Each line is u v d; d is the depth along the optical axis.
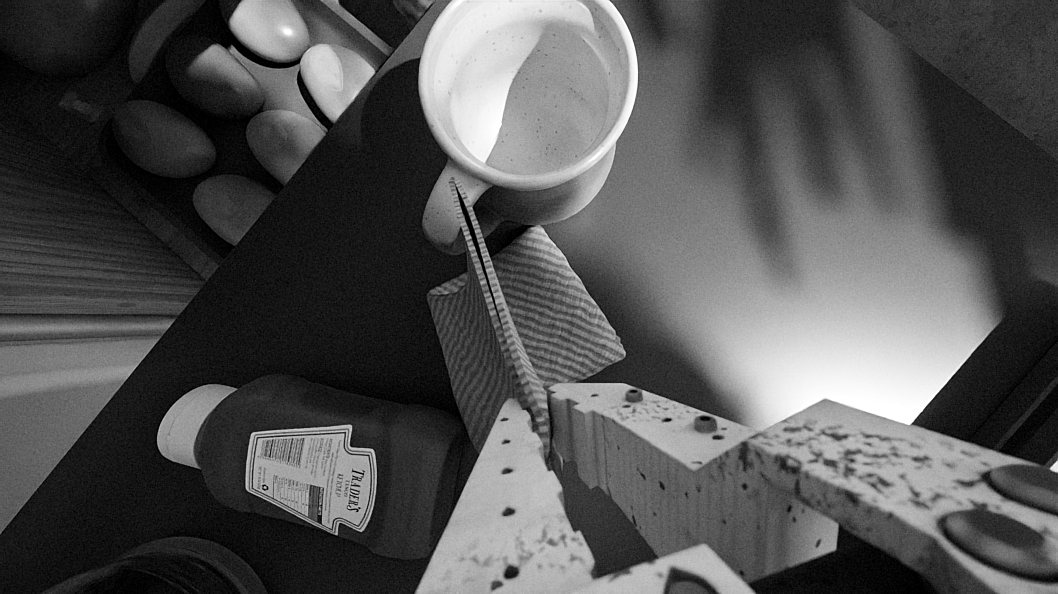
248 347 0.260
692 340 0.246
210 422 0.207
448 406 0.253
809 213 0.244
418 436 0.200
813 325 0.243
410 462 0.197
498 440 0.072
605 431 0.077
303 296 0.259
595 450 0.081
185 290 0.453
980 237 0.238
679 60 0.249
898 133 0.242
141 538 0.262
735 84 0.247
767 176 0.245
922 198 0.240
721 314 0.245
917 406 0.239
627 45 0.154
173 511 0.261
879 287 0.241
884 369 0.240
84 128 0.510
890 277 0.241
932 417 0.238
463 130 0.215
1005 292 0.237
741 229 0.245
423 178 0.256
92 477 0.264
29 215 0.377
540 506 0.052
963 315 0.238
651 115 0.249
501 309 0.101
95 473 0.264
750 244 0.245
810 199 0.244
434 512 0.209
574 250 0.250
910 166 0.241
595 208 0.250
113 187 0.507
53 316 0.340
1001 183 0.238
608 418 0.075
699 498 0.054
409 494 0.197
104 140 0.477
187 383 0.262
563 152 0.243
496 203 0.203
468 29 0.167
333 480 0.204
